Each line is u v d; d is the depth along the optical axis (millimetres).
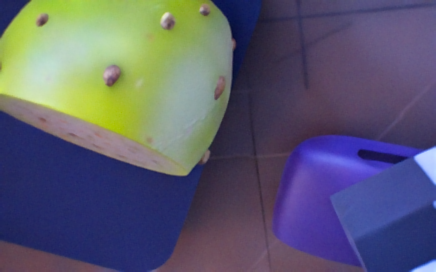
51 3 303
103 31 294
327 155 371
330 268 408
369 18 360
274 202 395
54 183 372
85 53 292
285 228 384
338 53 367
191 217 399
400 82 371
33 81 295
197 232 402
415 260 117
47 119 316
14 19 313
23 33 302
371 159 371
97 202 375
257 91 374
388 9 358
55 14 299
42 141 364
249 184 392
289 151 385
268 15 361
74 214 378
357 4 358
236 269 410
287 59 368
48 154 367
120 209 376
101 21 295
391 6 358
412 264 117
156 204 375
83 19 296
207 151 322
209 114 307
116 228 380
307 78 371
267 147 385
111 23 295
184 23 300
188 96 299
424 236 116
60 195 374
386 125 379
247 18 341
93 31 294
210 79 304
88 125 297
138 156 320
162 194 373
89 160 367
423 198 117
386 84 371
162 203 374
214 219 399
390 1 357
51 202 376
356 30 362
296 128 381
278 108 377
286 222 382
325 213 375
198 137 308
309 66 369
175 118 298
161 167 323
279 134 382
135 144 300
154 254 384
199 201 396
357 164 369
